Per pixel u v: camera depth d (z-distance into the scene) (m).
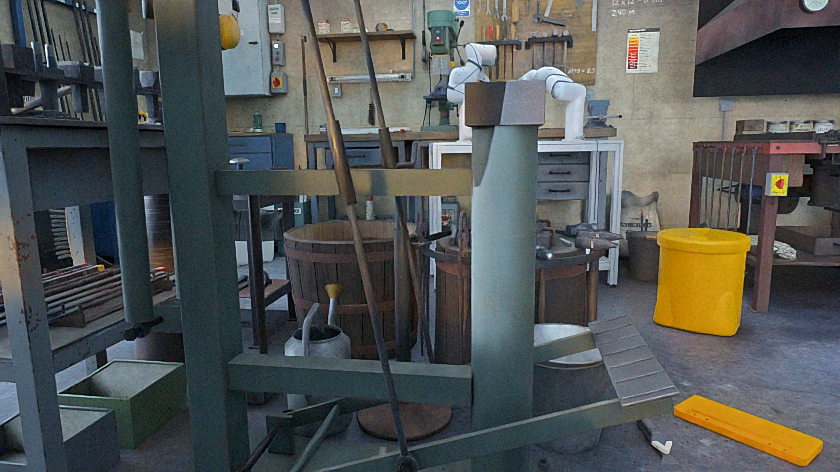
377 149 3.663
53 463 1.030
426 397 1.076
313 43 0.844
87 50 3.585
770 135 2.677
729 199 2.680
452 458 0.936
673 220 3.812
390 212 4.156
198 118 1.047
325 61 4.052
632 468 1.296
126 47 1.001
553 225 3.961
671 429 1.470
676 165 3.750
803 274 3.151
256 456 1.201
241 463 1.212
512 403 1.018
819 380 1.759
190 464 1.310
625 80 3.718
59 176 1.105
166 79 1.045
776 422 1.500
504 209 0.957
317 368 1.110
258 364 1.134
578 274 1.680
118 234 1.046
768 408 1.579
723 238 2.166
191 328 1.125
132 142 1.025
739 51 3.257
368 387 1.094
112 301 1.361
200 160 1.060
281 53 4.042
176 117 1.054
